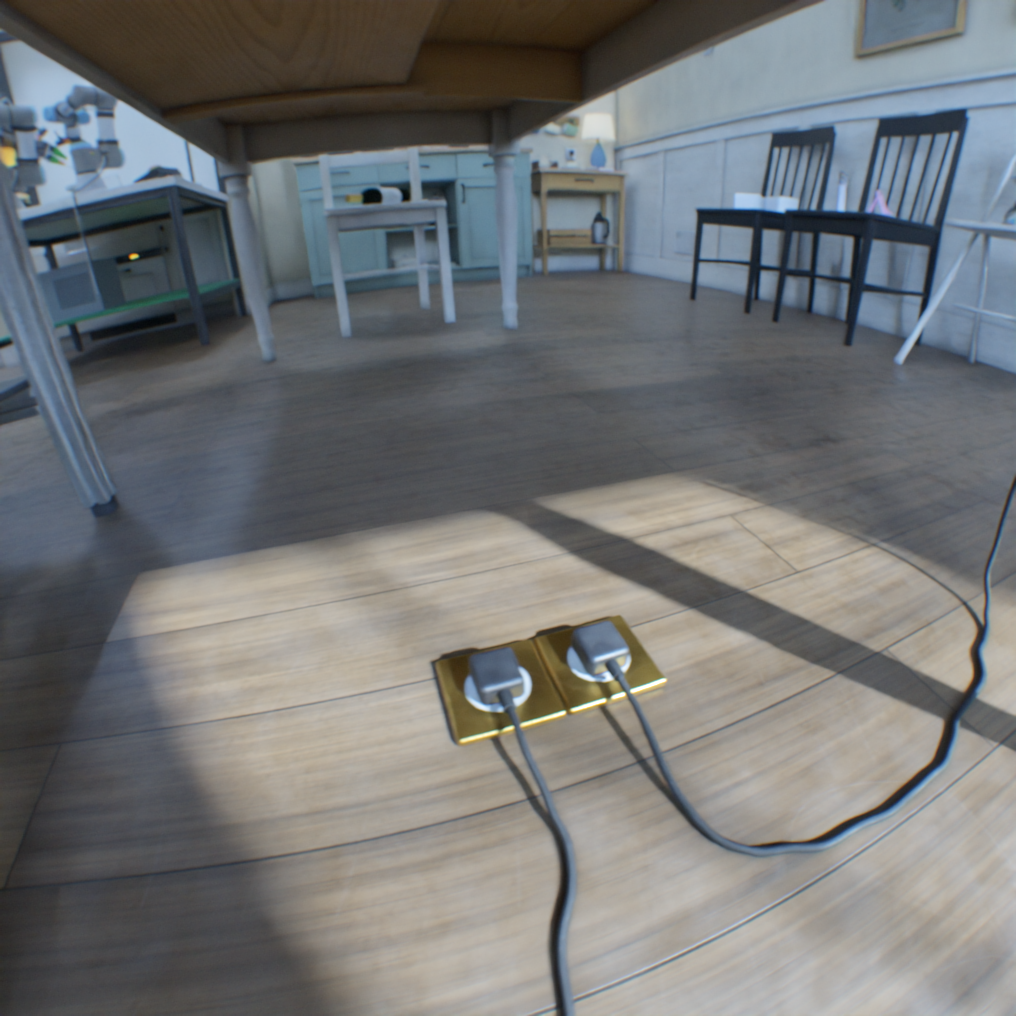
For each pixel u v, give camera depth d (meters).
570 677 0.377
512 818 0.286
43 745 0.307
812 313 2.066
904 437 0.787
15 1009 0.158
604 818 0.282
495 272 3.237
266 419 0.954
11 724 0.320
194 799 0.286
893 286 1.668
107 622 0.440
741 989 0.186
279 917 0.225
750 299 1.908
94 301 1.844
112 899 0.219
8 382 0.513
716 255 2.672
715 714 0.345
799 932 0.206
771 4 0.399
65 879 0.223
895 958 0.183
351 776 0.312
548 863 0.259
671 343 1.392
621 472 0.689
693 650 0.403
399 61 0.609
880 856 0.233
